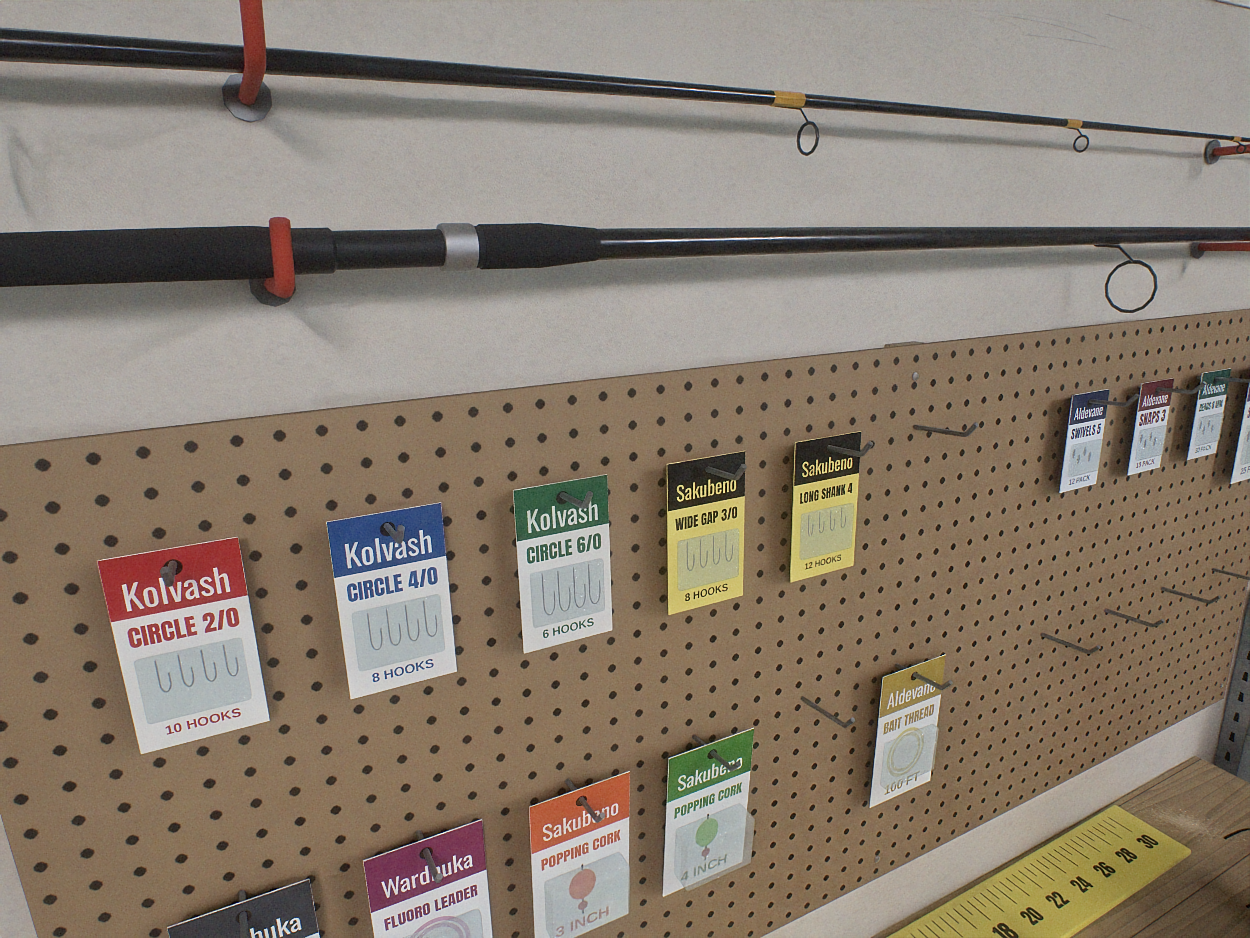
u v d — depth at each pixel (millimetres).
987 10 719
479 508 573
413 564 538
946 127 728
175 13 444
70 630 469
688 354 655
